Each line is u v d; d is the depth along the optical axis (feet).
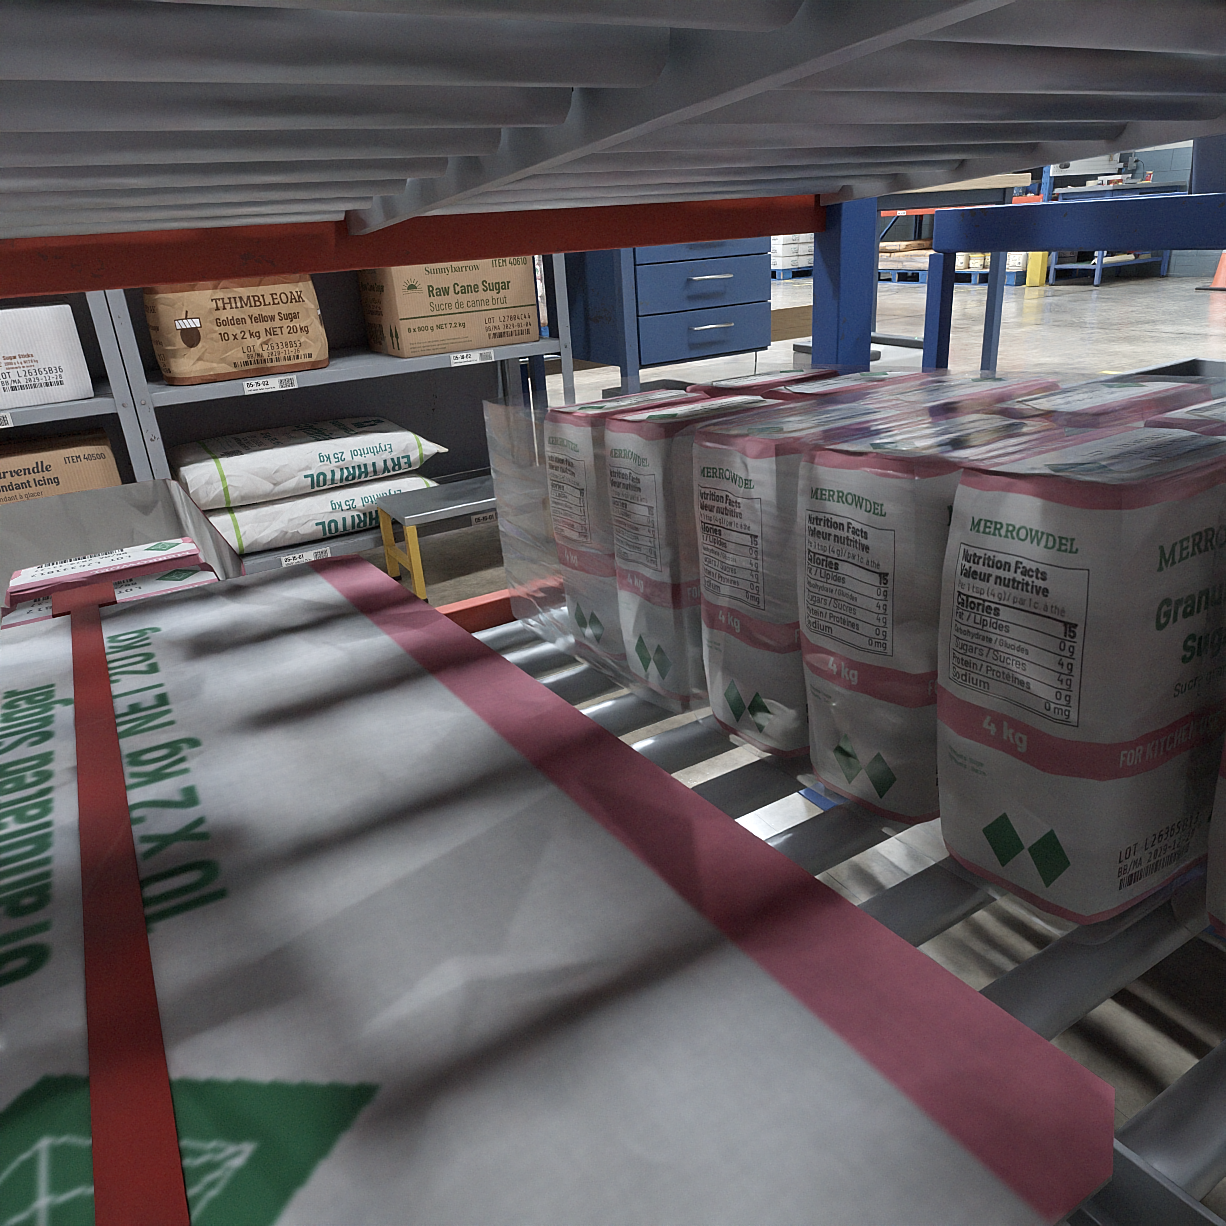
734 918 0.604
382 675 1.066
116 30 0.916
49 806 0.843
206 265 2.605
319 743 0.912
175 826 0.787
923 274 34.014
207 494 7.311
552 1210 0.424
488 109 1.400
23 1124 0.501
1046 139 2.454
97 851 0.755
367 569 1.512
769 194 3.353
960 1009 0.513
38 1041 0.559
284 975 0.594
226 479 7.336
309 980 0.587
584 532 2.744
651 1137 0.455
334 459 7.738
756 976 0.552
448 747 0.877
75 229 2.313
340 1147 0.467
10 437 7.723
